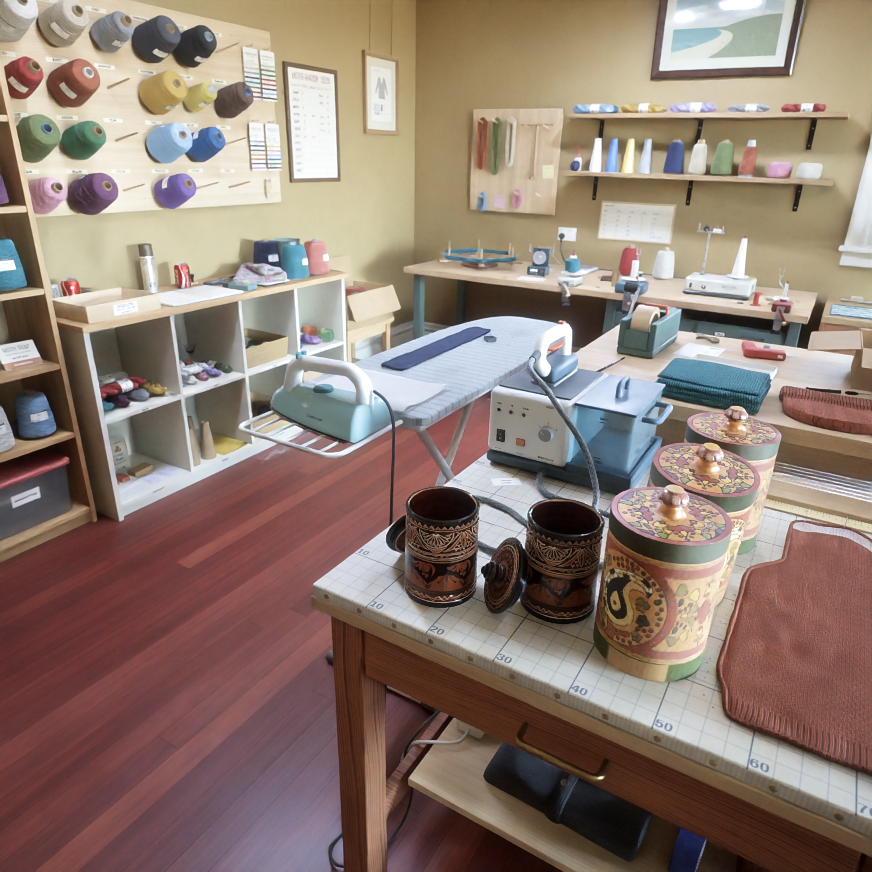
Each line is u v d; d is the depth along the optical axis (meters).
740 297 3.256
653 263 3.928
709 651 0.857
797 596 0.960
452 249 4.586
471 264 4.036
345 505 2.806
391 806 1.278
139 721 1.724
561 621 0.897
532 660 0.834
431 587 0.913
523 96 4.001
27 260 2.261
